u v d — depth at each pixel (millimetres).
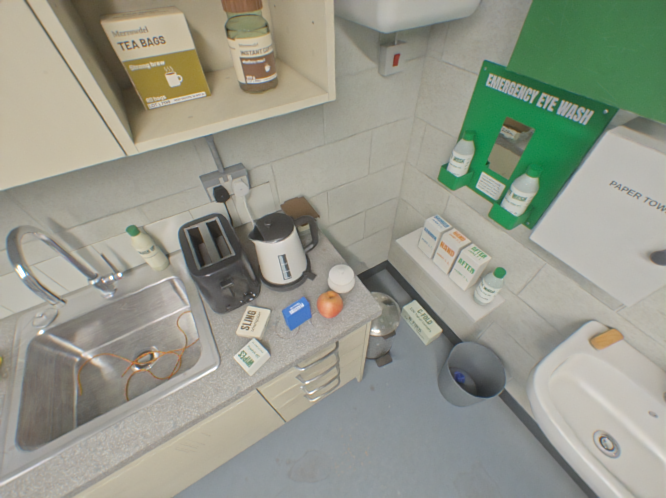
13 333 862
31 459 656
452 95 1043
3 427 698
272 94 606
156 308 1033
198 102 588
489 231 1147
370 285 2003
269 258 841
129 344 1008
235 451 1219
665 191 567
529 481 1299
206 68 699
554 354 845
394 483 1305
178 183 906
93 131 445
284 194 1157
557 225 776
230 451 1181
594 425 844
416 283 1811
